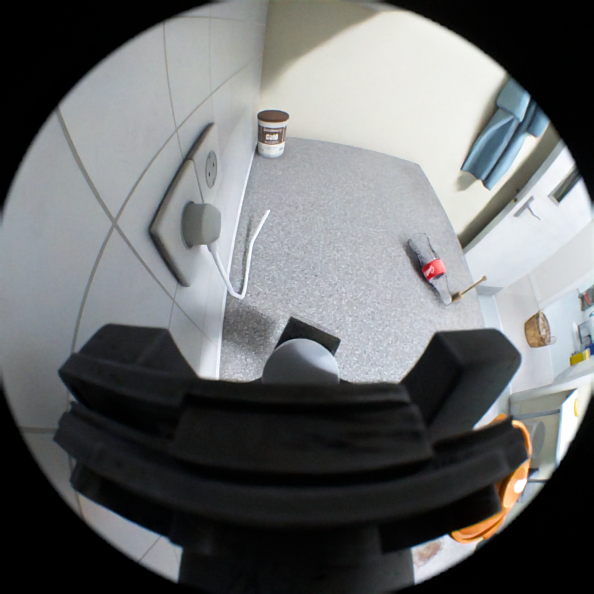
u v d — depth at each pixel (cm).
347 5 20.8
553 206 57.0
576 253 112.3
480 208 88.7
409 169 67.4
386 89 47.1
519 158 53.6
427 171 75.9
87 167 5.6
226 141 27.8
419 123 56.5
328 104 55.1
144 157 9.9
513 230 81.5
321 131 65.1
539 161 48.7
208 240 17.4
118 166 7.8
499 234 86.5
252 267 42.8
